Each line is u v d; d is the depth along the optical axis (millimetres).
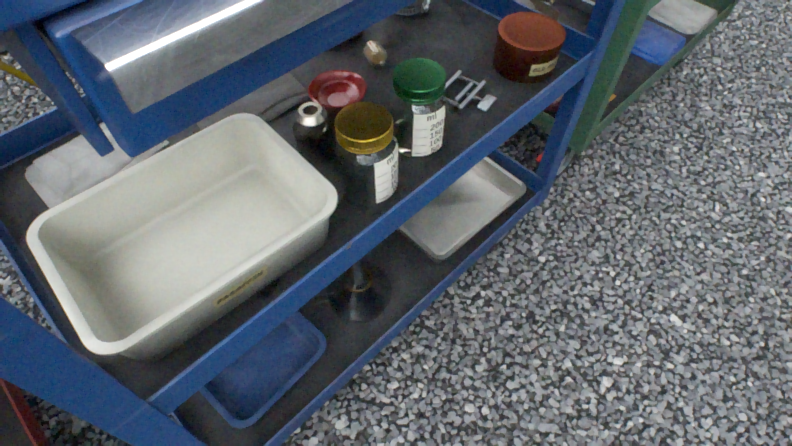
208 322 487
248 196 593
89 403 356
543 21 716
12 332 274
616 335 994
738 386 938
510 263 1091
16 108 1379
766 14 1672
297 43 297
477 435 883
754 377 950
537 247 1115
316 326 832
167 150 539
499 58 720
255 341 488
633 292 1048
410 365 957
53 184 600
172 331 452
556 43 684
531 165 1264
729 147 1298
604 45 707
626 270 1082
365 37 788
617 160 1274
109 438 880
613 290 1054
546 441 878
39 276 532
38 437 706
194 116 274
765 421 899
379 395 921
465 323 1012
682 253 1114
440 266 902
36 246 466
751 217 1174
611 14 654
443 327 1007
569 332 1000
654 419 901
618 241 1127
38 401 914
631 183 1228
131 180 522
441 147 647
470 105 695
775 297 1048
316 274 497
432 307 1033
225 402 748
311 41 304
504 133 640
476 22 814
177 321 446
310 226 481
